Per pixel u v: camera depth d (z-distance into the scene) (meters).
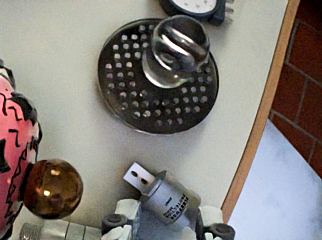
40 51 0.191
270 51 0.189
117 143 0.186
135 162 0.168
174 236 0.182
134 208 0.145
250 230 0.256
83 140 0.187
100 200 0.184
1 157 0.088
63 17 0.193
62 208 0.109
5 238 0.126
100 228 0.183
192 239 0.181
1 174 0.092
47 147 0.187
